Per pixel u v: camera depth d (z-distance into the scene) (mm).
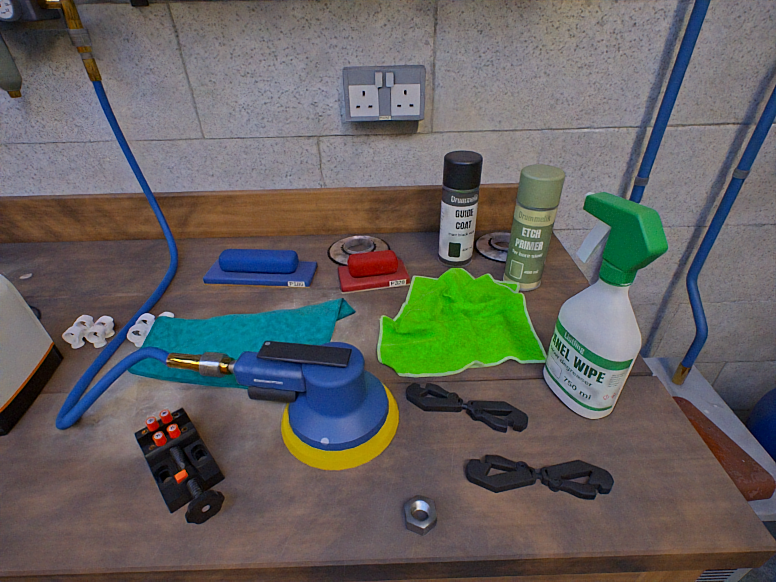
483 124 840
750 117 844
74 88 787
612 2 727
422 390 554
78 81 780
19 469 487
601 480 451
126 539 422
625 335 455
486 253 848
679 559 413
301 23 735
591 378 492
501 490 452
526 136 857
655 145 816
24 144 843
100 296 760
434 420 531
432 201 892
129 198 873
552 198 648
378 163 882
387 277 764
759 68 793
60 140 840
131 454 500
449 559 404
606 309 460
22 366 547
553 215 672
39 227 906
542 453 491
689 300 1112
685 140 868
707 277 1070
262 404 556
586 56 775
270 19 731
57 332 682
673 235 997
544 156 880
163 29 736
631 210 409
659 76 797
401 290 759
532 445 500
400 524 429
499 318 677
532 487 458
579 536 417
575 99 817
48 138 838
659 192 933
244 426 529
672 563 418
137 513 443
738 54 778
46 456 500
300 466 483
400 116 787
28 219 895
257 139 847
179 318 656
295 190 882
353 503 448
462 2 722
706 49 772
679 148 877
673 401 548
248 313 713
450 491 456
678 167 901
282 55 762
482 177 905
